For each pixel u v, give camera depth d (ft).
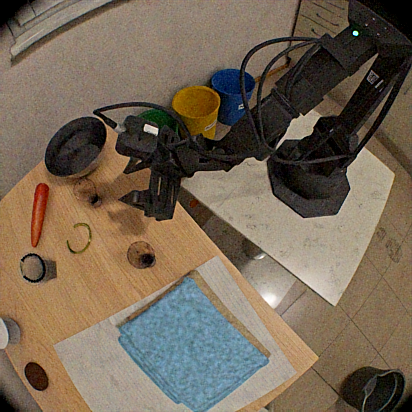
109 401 1.184
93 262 1.539
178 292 1.363
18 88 1.980
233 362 1.221
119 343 1.348
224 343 1.255
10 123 2.227
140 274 1.516
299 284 3.791
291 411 2.957
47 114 2.611
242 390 1.236
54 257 1.545
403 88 3.223
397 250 3.926
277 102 0.787
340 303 3.639
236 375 1.225
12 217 1.657
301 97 0.767
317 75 0.721
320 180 1.480
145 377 1.268
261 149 0.838
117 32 2.373
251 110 0.795
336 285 1.497
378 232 4.075
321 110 5.160
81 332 1.361
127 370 1.281
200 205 4.299
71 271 1.513
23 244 1.574
